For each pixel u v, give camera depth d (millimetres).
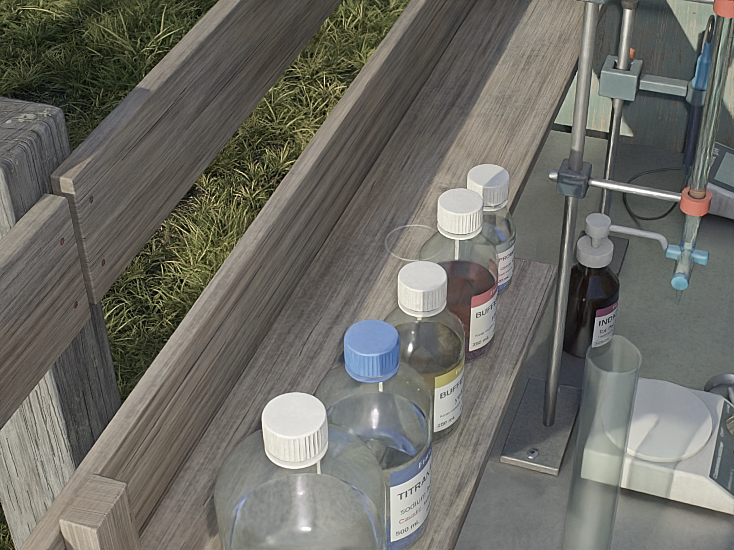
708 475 1176
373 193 1151
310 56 3630
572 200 1098
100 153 1089
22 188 1029
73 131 3333
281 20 1418
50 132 1054
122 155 1127
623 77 1331
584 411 1306
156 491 861
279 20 1412
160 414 841
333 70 3547
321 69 3511
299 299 1036
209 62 1261
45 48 3628
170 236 2964
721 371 1348
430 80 1306
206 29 1253
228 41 1294
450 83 1301
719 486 1176
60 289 1071
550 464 1236
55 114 1060
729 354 1369
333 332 1003
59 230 1049
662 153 1676
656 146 1736
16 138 1028
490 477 1238
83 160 1074
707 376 1343
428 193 1149
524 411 1294
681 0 1594
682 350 1375
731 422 1226
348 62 3575
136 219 1179
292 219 1010
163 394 839
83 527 726
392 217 1121
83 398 1205
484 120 1244
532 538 1178
